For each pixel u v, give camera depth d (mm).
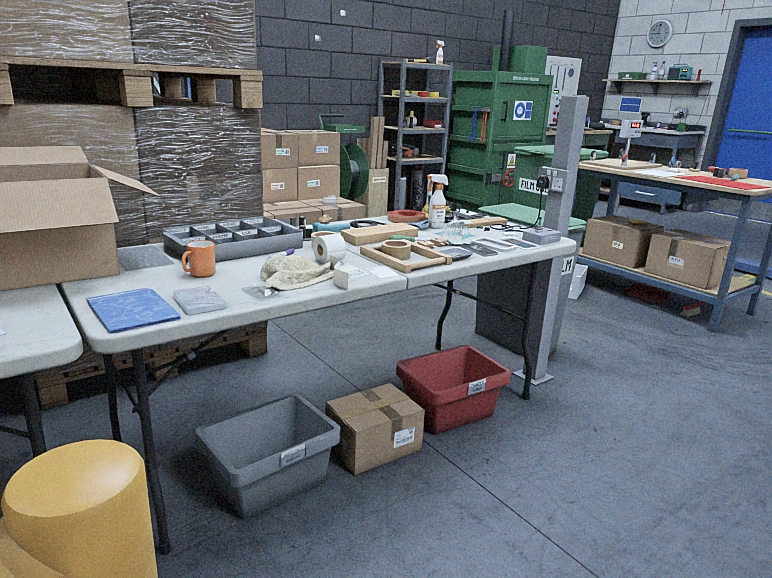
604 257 3913
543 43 6575
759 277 3561
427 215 2579
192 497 1854
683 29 6611
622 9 7156
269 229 2096
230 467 1668
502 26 6127
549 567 1641
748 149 6411
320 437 1827
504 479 2003
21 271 1539
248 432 1963
